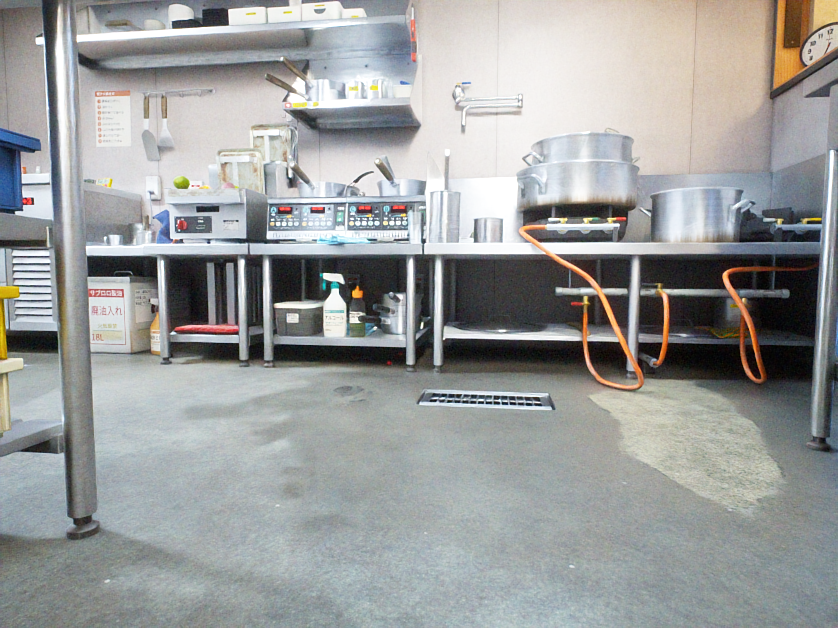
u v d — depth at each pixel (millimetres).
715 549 722
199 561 686
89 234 2514
